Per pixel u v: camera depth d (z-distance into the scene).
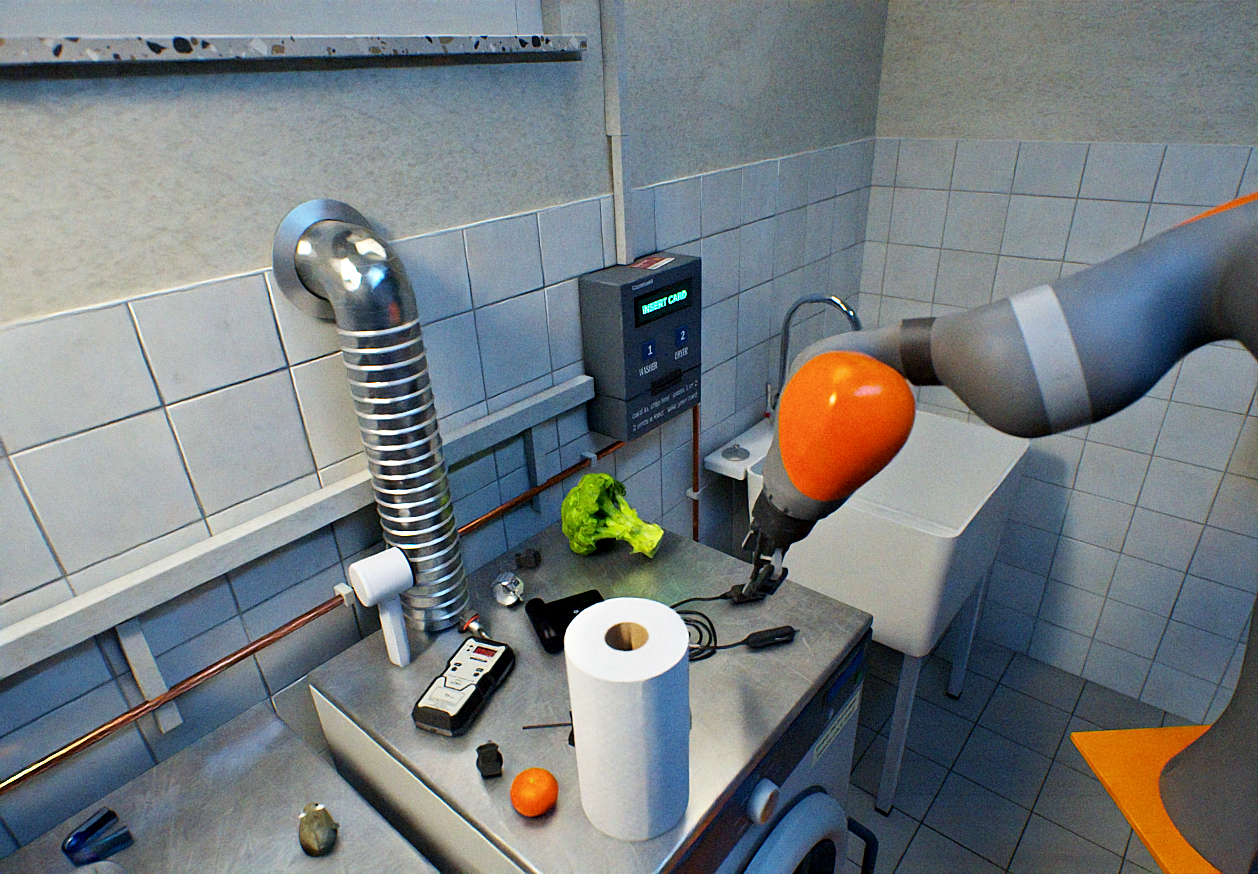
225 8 0.845
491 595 1.190
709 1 1.402
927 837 1.840
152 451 0.872
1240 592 1.915
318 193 0.943
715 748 0.907
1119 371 0.624
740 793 0.883
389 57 0.964
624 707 0.710
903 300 2.191
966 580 1.732
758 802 0.901
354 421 1.065
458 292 1.140
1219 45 1.558
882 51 1.973
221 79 0.827
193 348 0.875
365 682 1.030
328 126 0.929
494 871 0.854
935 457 2.005
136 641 0.890
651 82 1.344
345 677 1.040
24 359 0.756
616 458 1.563
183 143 0.816
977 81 1.864
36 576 0.817
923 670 2.337
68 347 0.781
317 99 0.910
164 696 0.931
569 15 1.164
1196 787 0.939
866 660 1.141
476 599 1.182
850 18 1.804
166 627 0.941
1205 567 1.945
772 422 1.956
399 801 0.990
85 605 0.831
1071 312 0.635
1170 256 0.641
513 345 1.256
